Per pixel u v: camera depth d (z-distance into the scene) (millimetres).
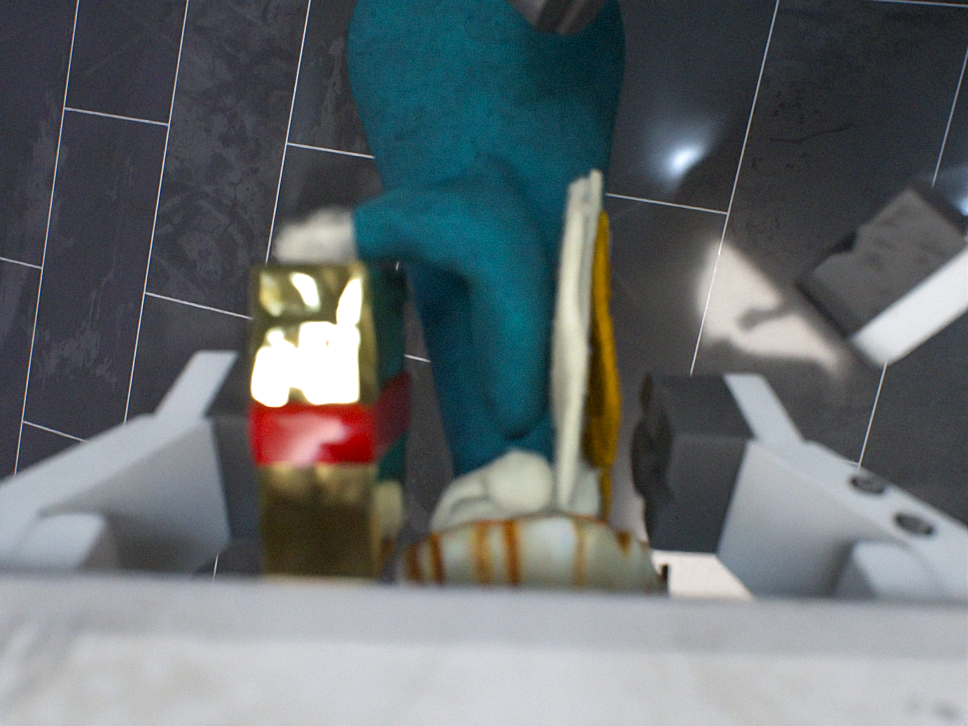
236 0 441
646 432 101
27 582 51
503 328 90
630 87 375
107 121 473
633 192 377
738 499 87
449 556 88
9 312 505
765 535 85
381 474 78
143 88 463
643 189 375
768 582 86
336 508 73
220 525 89
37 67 488
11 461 510
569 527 88
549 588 85
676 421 87
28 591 50
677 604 52
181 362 464
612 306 382
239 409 84
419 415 418
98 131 475
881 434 348
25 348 502
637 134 375
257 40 438
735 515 88
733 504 88
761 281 360
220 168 449
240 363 93
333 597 51
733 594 371
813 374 355
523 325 89
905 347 89
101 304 481
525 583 86
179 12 453
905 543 69
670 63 368
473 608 51
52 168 488
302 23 428
